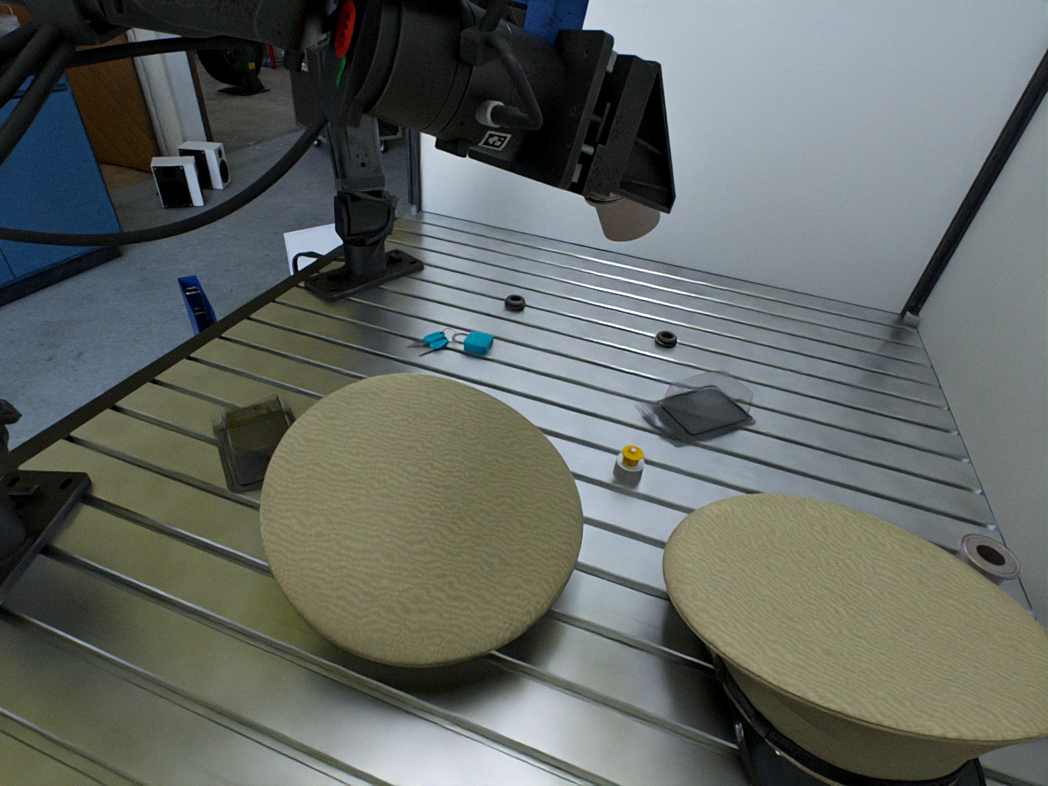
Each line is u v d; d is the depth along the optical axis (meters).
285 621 0.466
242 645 0.448
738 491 0.636
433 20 0.248
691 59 0.890
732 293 1.007
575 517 0.492
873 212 0.924
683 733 0.432
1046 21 0.739
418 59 0.249
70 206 2.384
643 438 0.681
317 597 0.390
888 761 0.355
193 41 0.265
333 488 0.448
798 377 0.812
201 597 0.477
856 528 0.502
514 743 0.410
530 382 0.751
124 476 0.572
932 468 0.681
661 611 0.501
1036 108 0.774
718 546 0.467
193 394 0.688
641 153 0.341
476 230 1.136
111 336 2.204
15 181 2.174
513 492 0.496
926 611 0.419
